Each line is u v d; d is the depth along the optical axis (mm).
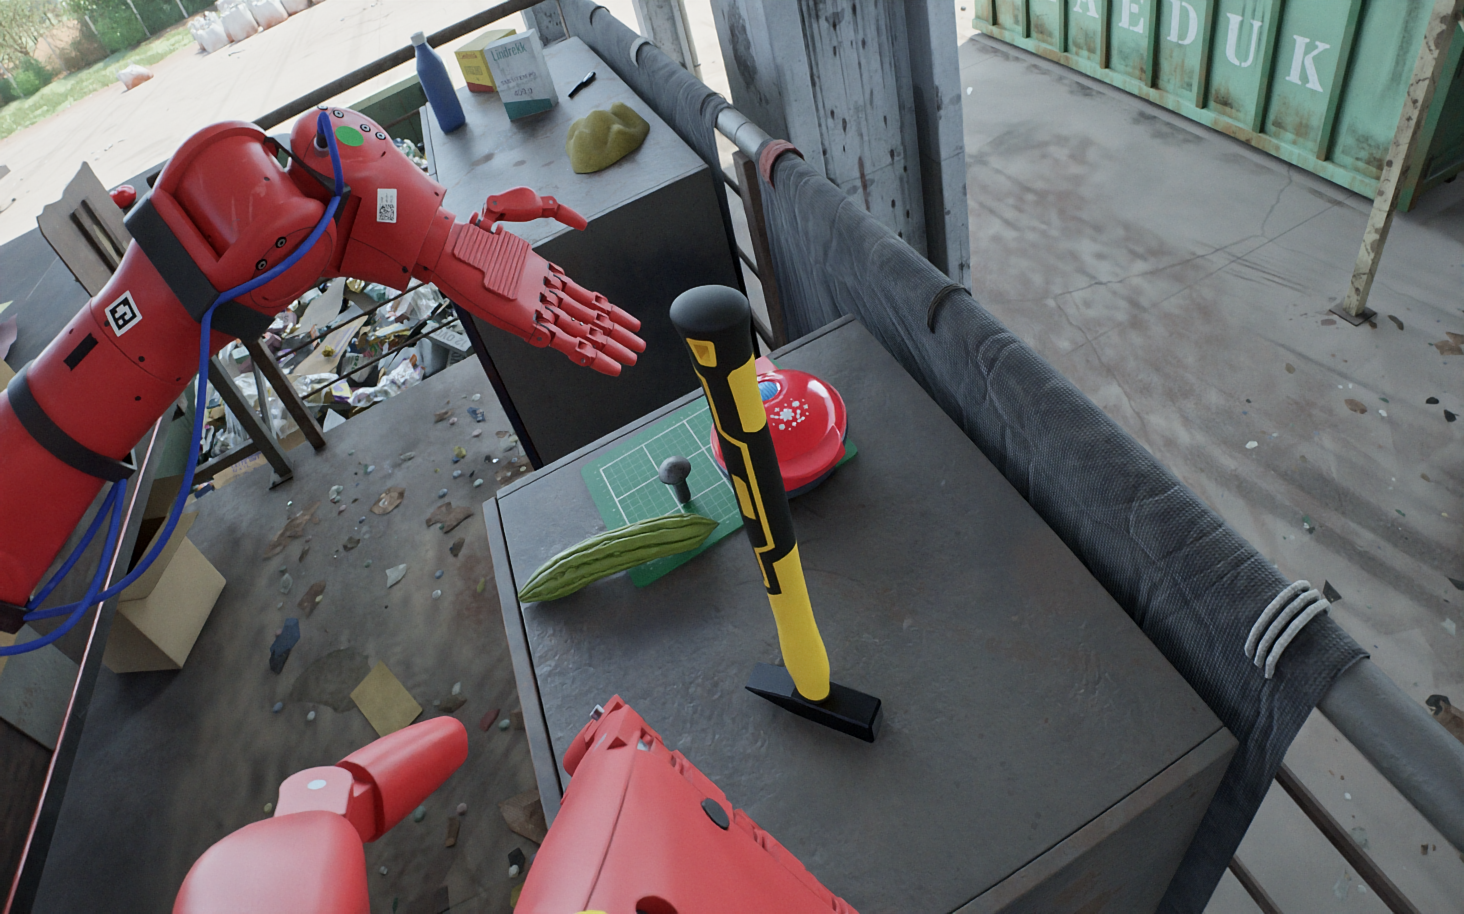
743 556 691
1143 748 492
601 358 618
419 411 2744
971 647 577
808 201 962
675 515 692
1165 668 524
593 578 689
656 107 1550
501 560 765
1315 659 432
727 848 115
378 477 2544
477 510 2306
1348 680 417
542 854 105
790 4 1486
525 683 658
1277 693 461
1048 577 599
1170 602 542
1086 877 495
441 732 146
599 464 816
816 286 1021
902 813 507
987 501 664
